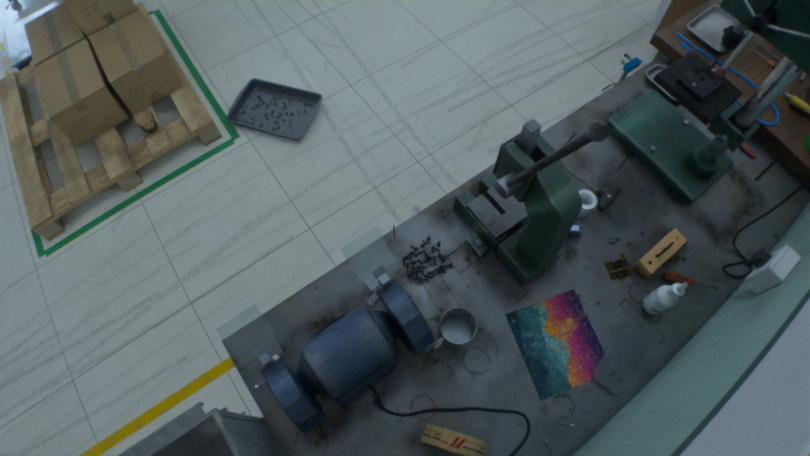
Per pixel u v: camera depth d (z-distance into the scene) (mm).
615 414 972
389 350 866
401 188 2141
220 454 751
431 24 2637
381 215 2078
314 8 2702
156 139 2097
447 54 2526
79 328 1828
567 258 1132
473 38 2586
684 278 1083
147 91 2122
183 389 1731
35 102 2403
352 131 2285
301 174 2173
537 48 2558
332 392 834
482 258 1131
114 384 1730
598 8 2734
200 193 2126
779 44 815
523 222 1109
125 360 1775
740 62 1390
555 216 857
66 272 1941
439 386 997
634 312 1070
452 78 2446
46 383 1718
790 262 845
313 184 2148
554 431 953
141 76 2039
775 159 1277
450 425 960
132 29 2111
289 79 2441
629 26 2667
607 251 1140
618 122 1276
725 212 1193
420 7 2705
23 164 2041
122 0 2095
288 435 948
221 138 2267
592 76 2469
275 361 820
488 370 1012
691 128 1273
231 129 2291
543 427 957
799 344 543
